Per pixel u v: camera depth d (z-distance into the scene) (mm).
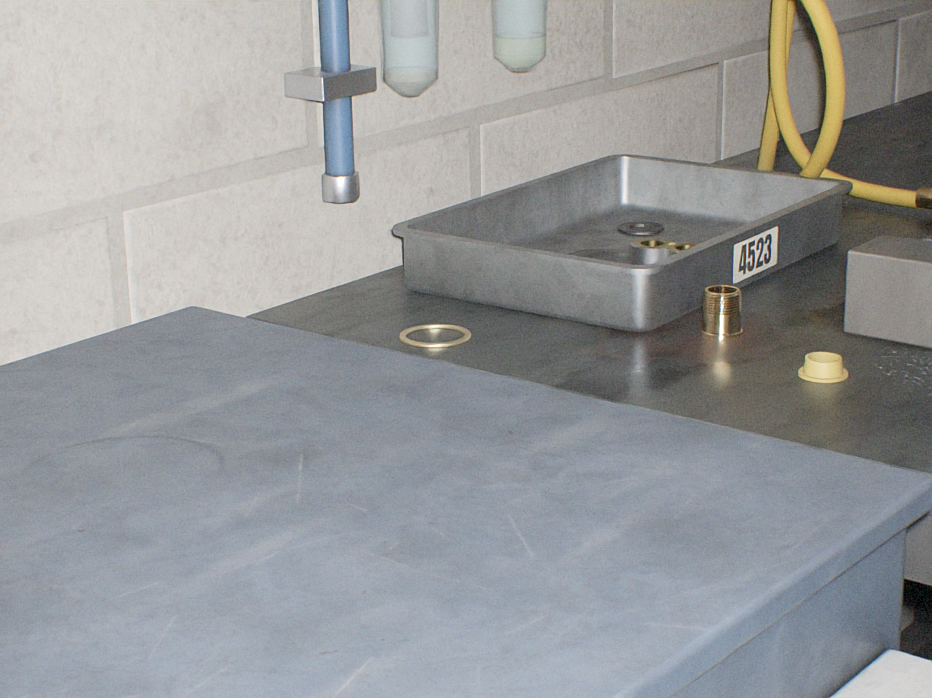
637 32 1695
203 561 812
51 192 1187
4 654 729
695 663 726
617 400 1130
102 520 859
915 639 2332
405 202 1473
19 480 911
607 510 859
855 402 1118
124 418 997
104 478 911
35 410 1013
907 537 1050
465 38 1496
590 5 1629
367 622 750
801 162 1661
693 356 1212
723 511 855
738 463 914
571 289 1284
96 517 863
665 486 886
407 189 1472
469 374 1059
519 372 1187
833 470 902
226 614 760
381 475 908
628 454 929
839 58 1401
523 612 756
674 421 975
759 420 1090
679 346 1234
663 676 708
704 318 1251
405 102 1450
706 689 751
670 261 1256
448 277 1349
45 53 1164
